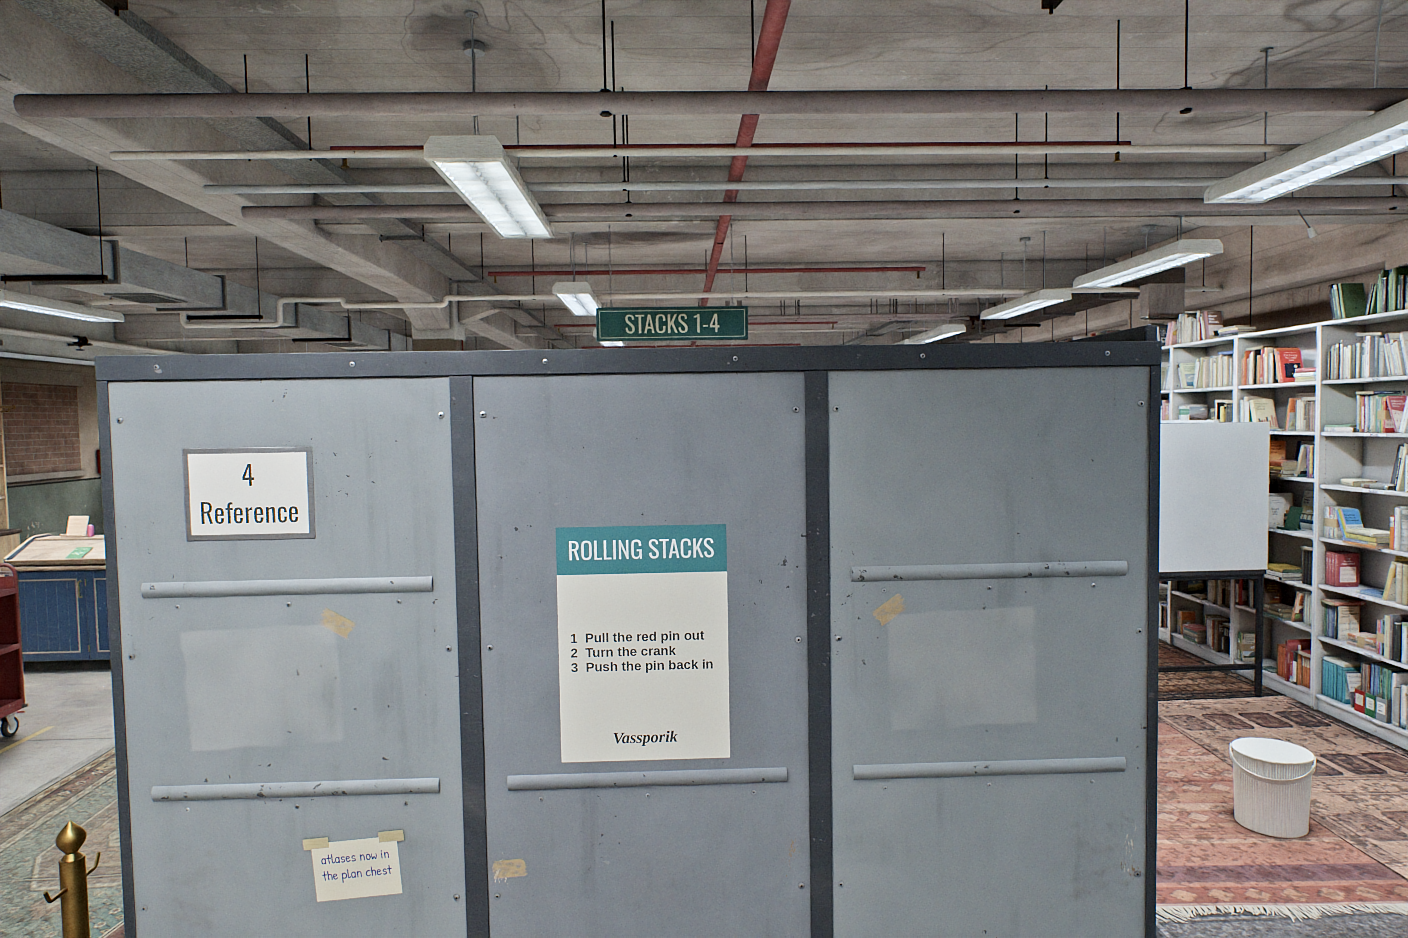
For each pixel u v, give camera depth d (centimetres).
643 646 157.8
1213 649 653.0
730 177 400.0
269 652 155.6
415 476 154.9
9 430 950.1
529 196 361.1
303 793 156.5
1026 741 161.2
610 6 316.6
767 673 158.9
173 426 153.0
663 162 508.5
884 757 160.4
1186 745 491.7
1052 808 162.0
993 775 161.2
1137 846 162.9
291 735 156.5
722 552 157.4
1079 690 161.0
